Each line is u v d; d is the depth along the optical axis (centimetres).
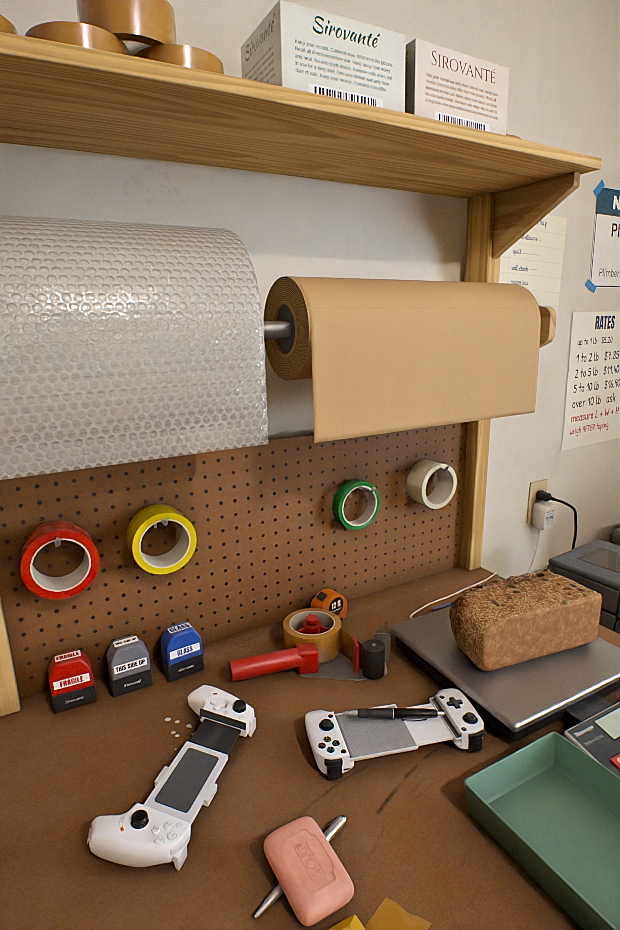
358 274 101.9
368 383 76.1
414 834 59.2
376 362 76.1
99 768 69.2
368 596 112.8
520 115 113.1
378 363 76.3
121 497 84.0
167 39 59.2
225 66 82.5
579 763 64.7
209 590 95.0
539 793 63.7
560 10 112.5
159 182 81.5
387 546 113.5
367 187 99.0
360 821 61.1
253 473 94.4
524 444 135.6
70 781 67.2
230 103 59.7
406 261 106.6
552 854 56.0
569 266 130.2
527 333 90.0
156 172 81.0
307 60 65.8
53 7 70.2
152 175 80.8
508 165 85.3
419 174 90.1
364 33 68.5
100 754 71.6
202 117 63.5
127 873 55.4
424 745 72.2
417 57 72.8
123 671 82.5
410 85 74.3
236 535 95.3
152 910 51.6
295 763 69.7
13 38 46.9
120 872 55.5
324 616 96.4
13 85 53.2
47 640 82.9
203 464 89.5
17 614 79.9
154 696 83.1
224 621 97.8
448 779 66.5
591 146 125.5
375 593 114.0
